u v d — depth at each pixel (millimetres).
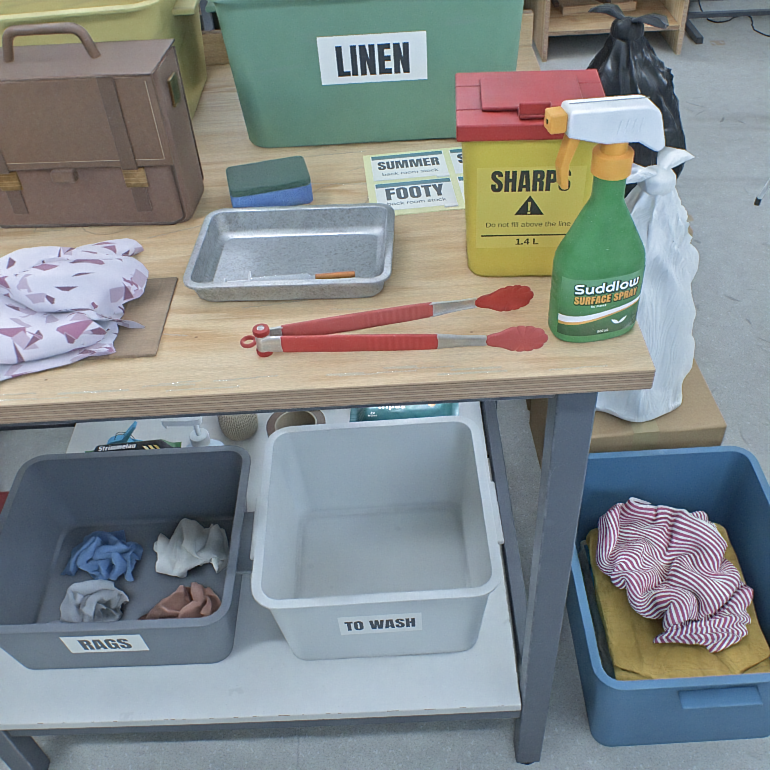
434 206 971
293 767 1404
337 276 865
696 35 3559
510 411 1996
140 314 847
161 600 1333
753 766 1359
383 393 762
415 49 1004
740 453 1518
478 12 973
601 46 3594
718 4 3906
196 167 992
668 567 1429
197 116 1191
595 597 1503
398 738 1431
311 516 1512
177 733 1458
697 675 1337
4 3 1228
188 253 931
